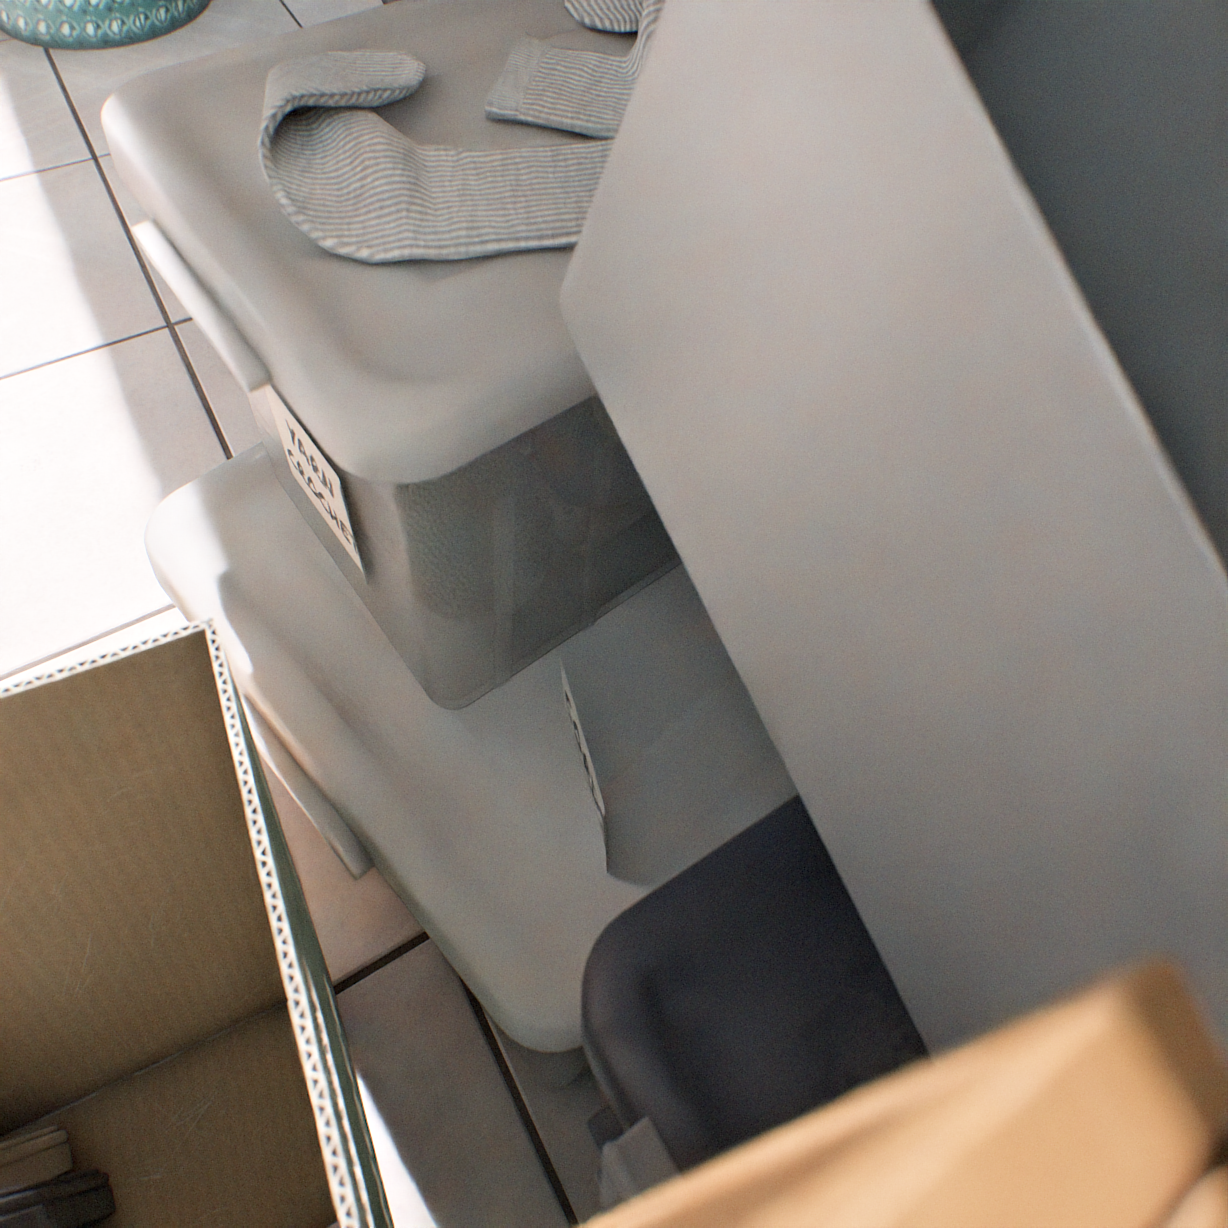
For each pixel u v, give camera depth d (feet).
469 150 1.506
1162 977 0.328
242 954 1.779
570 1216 1.776
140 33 4.250
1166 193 1.329
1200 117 1.265
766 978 1.295
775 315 0.897
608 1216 0.559
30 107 3.908
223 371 3.053
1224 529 1.433
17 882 1.424
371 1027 1.941
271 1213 1.730
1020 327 0.690
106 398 2.952
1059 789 0.837
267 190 1.455
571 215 1.417
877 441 0.853
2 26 4.234
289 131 1.498
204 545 1.914
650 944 1.295
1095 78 1.345
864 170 0.749
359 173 1.427
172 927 1.645
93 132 3.824
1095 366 0.655
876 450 0.858
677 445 1.122
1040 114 1.420
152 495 2.733
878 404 0.834
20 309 3.173
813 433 0.918
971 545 0.810
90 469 2.778
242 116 1.568
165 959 1.686
